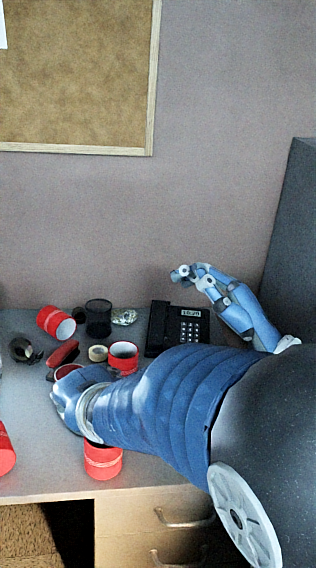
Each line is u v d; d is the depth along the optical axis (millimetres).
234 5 1090
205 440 216
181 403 252
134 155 1223
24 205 1275
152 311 1315
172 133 1227
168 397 271
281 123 1252
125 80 1130
